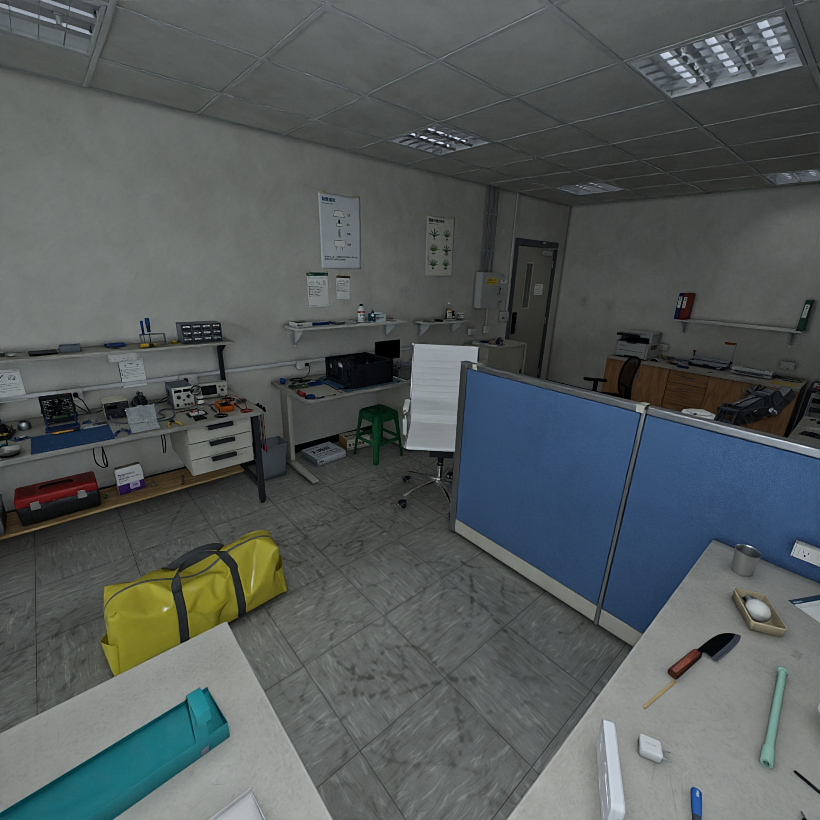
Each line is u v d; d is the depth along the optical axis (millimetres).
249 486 3325
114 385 2834
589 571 2077
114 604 1735
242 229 3121
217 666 1042
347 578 2380
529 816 776
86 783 800
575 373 6319
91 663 1828
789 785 838
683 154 3262
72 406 2545
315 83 2225
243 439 2870
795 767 869
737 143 2956
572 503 2076
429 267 4443
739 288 4645
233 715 931
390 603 2213
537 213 5424
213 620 1933
